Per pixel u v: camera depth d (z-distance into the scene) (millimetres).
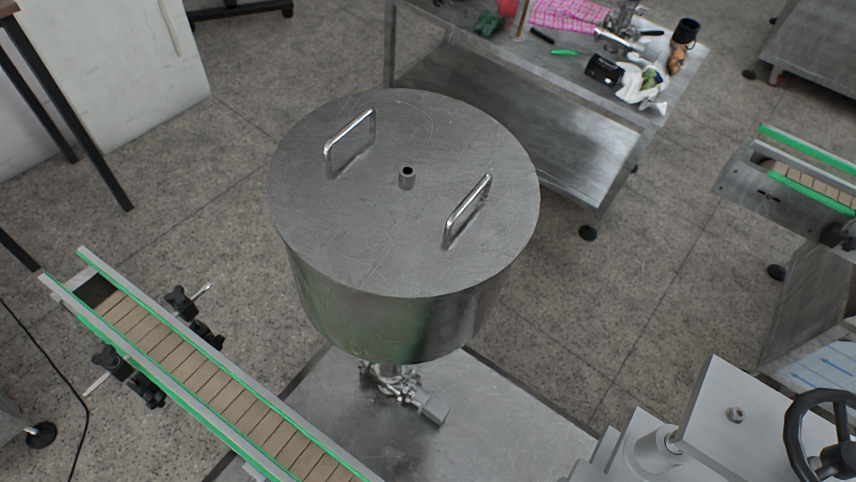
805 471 435
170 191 2328
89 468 1674
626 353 2102
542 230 2418
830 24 2860
